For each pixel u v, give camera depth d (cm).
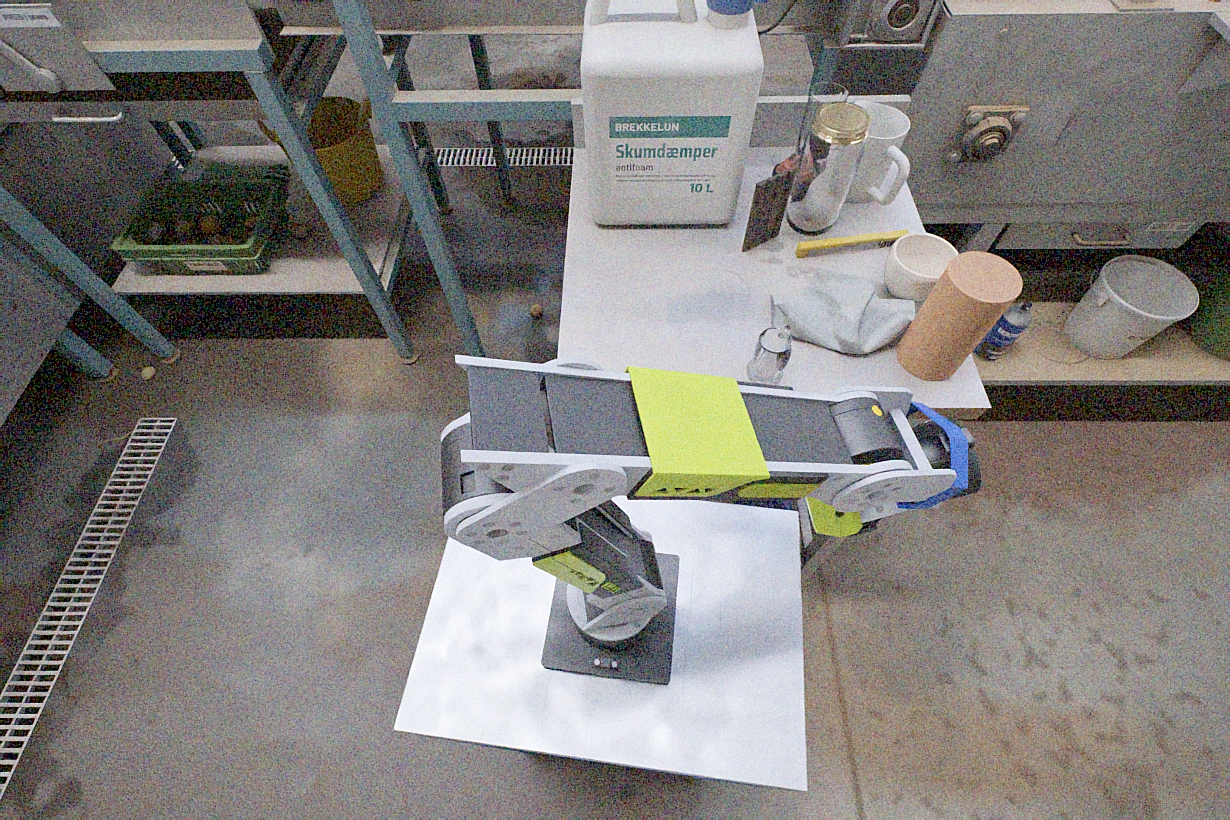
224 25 108.6
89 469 173.5
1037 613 148.2
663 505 74.0
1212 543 156.7
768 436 34.8
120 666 145.0
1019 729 135.0
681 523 72.7
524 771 132.2
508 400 28.5
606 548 41.8
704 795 129.3
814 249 87.3
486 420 27.4
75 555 160.7
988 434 174.9
